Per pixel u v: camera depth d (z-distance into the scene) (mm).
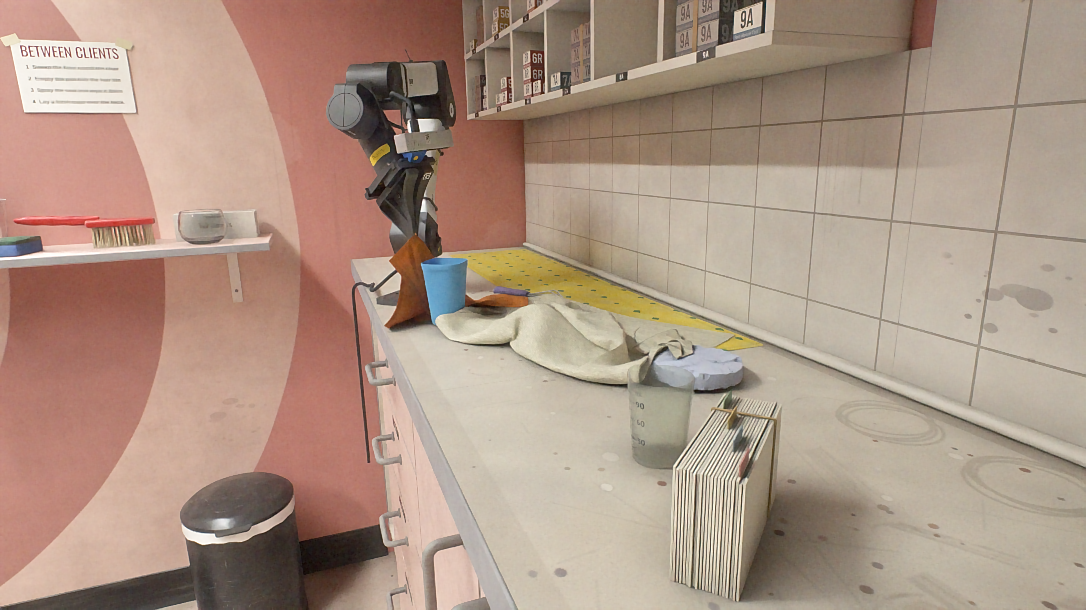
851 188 696
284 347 1624
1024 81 520
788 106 773
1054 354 519
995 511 442
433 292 931
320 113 1535
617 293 1151
